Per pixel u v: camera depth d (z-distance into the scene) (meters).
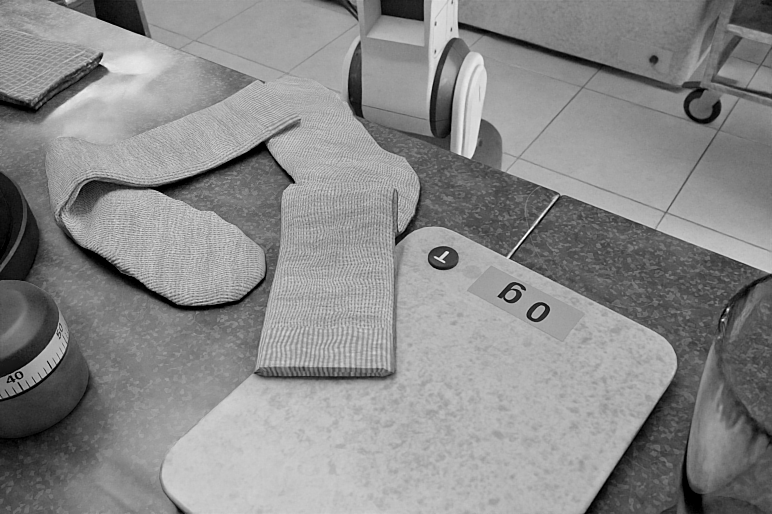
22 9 0.728
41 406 0.374
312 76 2.312
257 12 2.624
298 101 0.579
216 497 0.338
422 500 0.334
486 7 2.342
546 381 0.376
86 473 0.369
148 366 0.414
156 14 2.645
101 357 0.420
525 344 0.393
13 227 0.476
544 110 2.139
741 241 1.740
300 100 0.580
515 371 0.381
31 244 0.474
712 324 0.421
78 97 0.611
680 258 0.458
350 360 0.379
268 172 0.532
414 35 1.004
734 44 2.076
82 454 0.377
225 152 0.534
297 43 2.459
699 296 0.436
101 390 0.404
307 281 0.424
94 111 0.596
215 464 0.350
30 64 0.623
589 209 0.492
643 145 2.008
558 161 1.973
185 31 2.548
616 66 2.203
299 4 2.654
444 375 0.381
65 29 0.695
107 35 0.684
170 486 0.343
